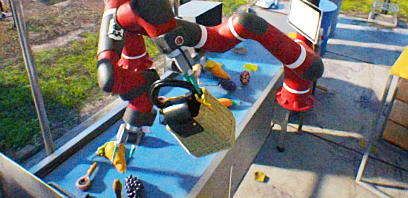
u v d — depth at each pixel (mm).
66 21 4533
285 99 1566
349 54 4108
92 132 1285
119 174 1130
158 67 3523
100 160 1183
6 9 4847
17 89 2980
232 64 1905
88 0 5453
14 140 2389
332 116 2905
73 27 4373
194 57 1915
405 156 2491
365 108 3049
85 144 1265
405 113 2602
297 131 2678
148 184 1099
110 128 1344
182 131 901
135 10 804
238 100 1575
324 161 2399
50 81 3148
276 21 2404
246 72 1658
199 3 2174
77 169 1138
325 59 3936
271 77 1795
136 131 1028
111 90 951
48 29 4256
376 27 5054
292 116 2867
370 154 2491
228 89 1642
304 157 2424
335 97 3188
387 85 1890
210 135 914
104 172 1134
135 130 1020
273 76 1806
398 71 1825
